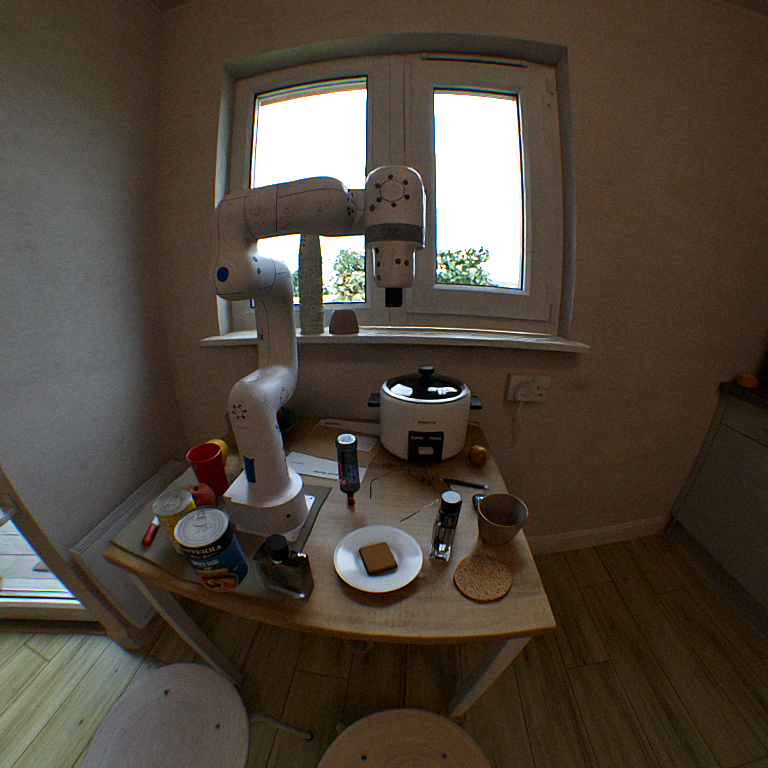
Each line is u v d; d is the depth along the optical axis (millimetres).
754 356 755
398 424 673
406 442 676
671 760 329
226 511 515
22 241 369
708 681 455
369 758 275
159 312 904
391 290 352
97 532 549
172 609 440
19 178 329
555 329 924
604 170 636
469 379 920
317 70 657
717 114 482
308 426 901
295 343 521
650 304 765
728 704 385
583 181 662
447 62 611
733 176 545
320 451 756
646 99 517
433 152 750
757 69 394
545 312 891
